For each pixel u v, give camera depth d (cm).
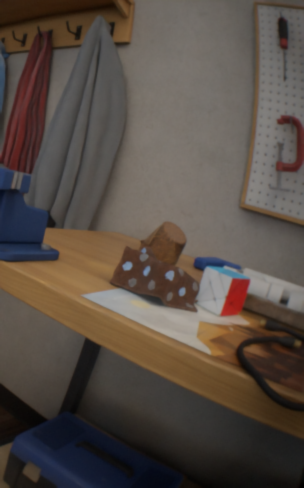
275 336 32.9
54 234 84.5
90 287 47.5
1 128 161.8
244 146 82.8
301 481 22.5
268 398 22.8
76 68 111.2
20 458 71.3
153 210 105.1
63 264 57.5
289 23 65.3
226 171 87.2
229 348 31.5
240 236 82.9
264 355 29.7
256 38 74.6
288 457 55.6
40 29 143.7
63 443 72.2
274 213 73.1
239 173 84.0
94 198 110.4
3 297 152.9
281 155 68.8
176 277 44.2
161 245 61.7
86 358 107.5
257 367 26.8
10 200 55.9
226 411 76.9
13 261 53.3
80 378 108.2
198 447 80.3
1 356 150.9
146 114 108.1
